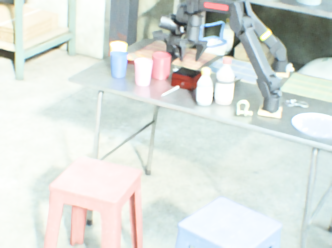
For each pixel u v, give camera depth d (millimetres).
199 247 2533
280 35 4700
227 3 2818
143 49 3419
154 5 5042
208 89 2822
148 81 2998
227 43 4578
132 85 2991
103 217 2716
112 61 3035
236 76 3128
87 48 5422
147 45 3485
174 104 2840
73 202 2737
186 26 3121
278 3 4086
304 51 4664
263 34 3150
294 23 4630
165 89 2978
